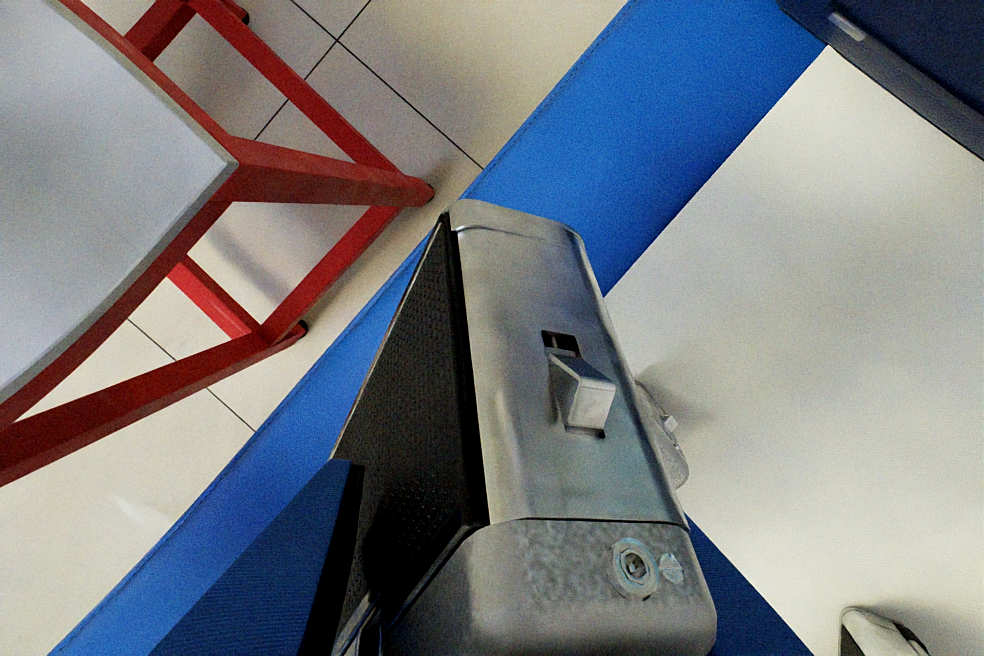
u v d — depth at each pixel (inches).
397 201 30.76
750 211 11.37
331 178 20.76
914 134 11.15
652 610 2.17
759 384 11.49
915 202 11.18
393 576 2.83
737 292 11.45
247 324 33.25
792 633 2.78
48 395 39.44
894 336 11.33
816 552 11.48
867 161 11.20
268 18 37.84
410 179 33.31
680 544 2.45
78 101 14.53
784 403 11.49
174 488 39.26
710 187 11.38
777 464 11.49
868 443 11.40
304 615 2.38
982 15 8.80
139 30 32.81
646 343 11.58
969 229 11.17
